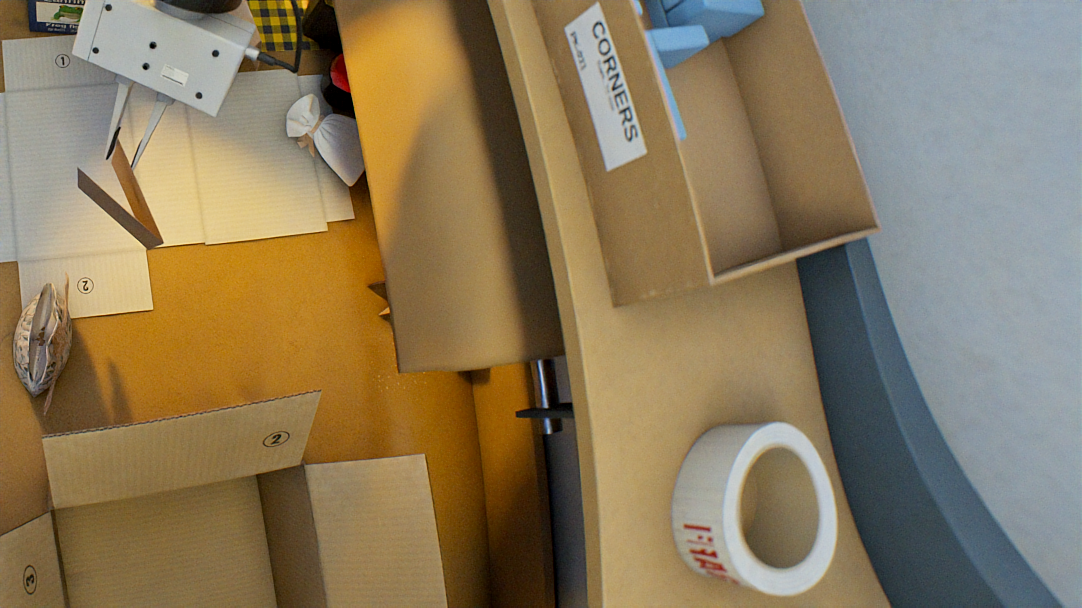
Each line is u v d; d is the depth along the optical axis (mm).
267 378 988
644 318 418
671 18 467
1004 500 354
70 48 1122
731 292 429
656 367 408
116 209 722
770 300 429
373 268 1051
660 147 374
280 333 1010
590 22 427
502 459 912
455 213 622
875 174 414
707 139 462
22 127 1075
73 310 996
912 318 388
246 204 1064
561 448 824
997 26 343
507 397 911
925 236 380
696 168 453
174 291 1018
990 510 359
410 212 683
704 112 469
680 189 359
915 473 348
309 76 1140
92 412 956
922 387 382
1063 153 325
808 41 406
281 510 840
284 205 1068
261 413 670
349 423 975
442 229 634
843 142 382
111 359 981
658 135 375
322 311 1024
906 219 392
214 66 599
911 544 351
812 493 340
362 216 1075
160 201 1055
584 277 424
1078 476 333
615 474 383
